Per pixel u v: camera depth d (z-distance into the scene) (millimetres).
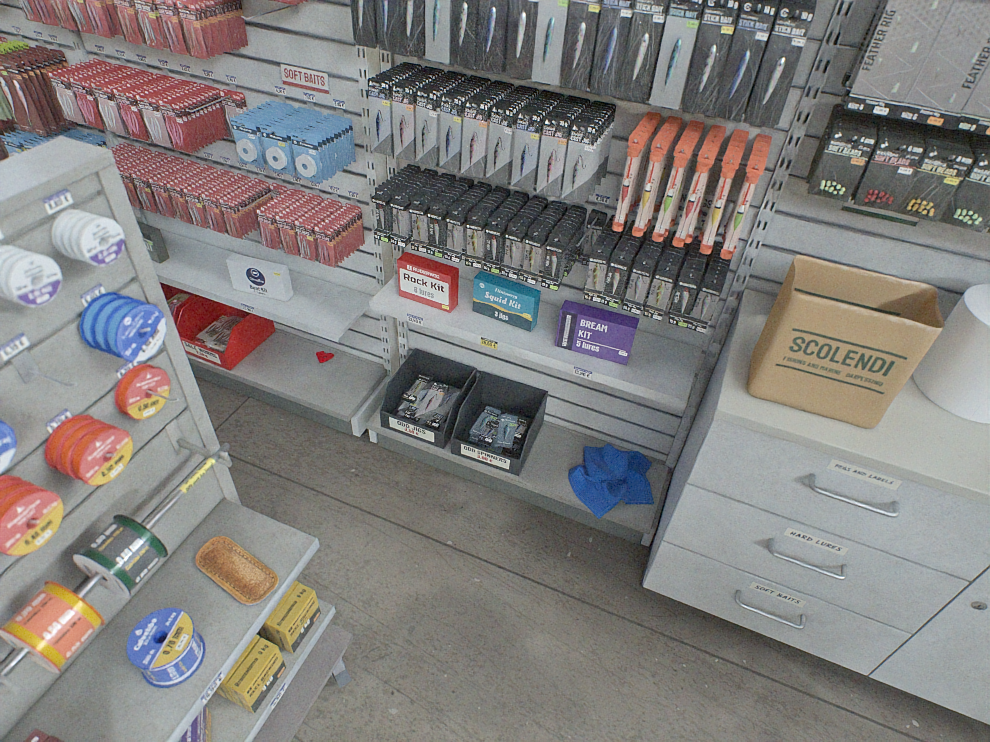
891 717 1694
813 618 1603
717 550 1588
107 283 933
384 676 1702
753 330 1482
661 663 1767
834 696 1726
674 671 1752
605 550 2018
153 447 1123
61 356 900
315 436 2298
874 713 1699
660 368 1700
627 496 1986
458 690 1686
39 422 899
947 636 1457
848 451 1226
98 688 1070
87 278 900
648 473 2063
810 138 1344
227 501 1352
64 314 884
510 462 1998
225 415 2348
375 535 2014
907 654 1548
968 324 1236
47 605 883
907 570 1382
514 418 2122
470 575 1931
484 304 1801
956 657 1487
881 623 1520
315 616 1455
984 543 1259
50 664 872
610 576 1953
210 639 1139
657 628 1840
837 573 1472
